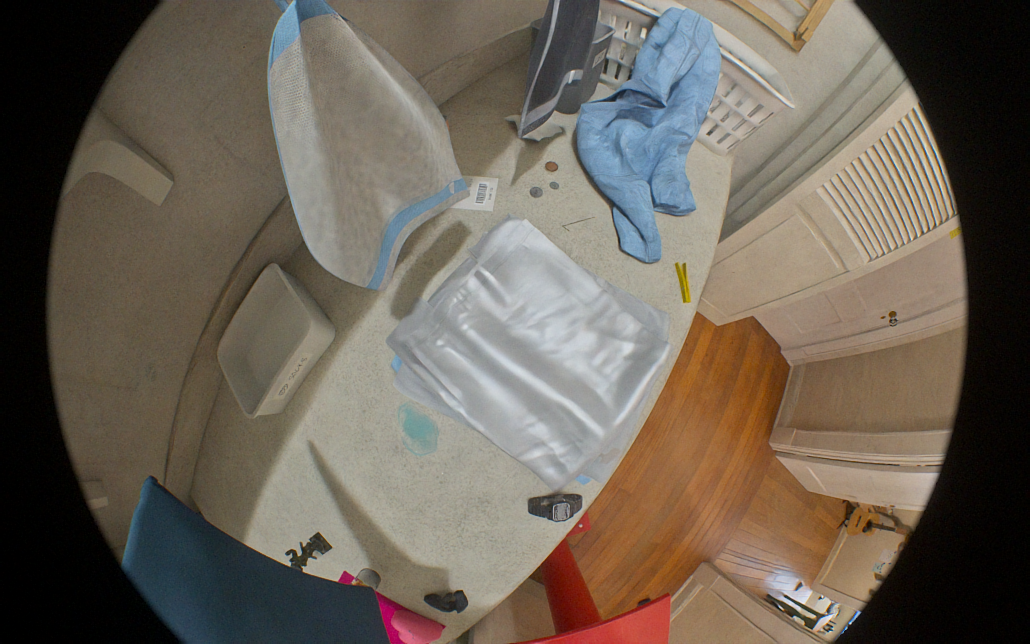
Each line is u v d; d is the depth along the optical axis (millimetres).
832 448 638
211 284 272
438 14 310
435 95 462
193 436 279
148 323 164
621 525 1074
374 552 297
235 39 99
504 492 335
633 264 418
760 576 859
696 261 425
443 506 326
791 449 968
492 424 321
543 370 344
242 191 257
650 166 430
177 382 240
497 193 440
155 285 165
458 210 431
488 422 320
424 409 359
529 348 361
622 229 413
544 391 331
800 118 375
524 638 537
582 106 380
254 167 254
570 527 323
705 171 484
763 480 1095
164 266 173
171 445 218
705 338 1314
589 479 326
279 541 278
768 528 987
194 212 193
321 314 360
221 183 215
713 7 300
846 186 295
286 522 293
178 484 225
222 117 160
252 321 342
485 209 431
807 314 961
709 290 1126
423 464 340
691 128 345
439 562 301
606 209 440
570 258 387
